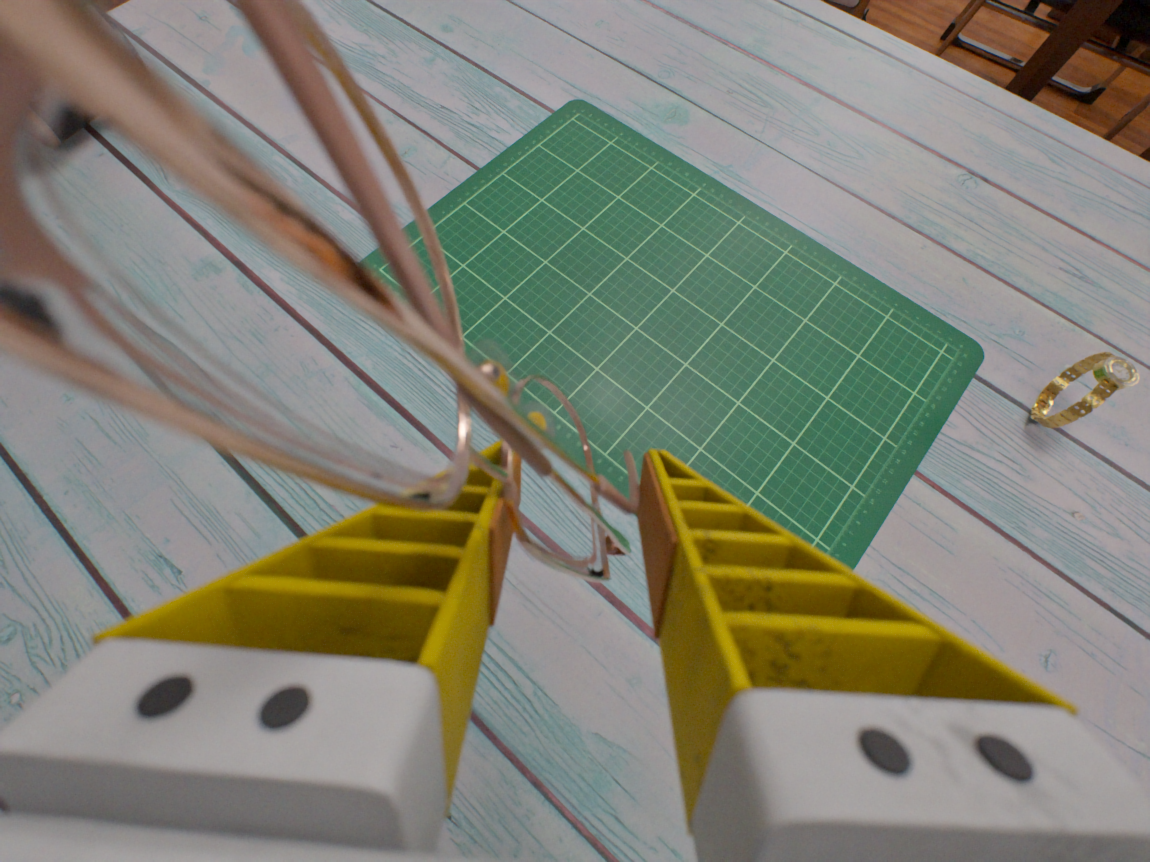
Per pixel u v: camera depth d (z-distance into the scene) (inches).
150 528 12.72
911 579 12.53
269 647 2.51
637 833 10.50
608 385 14.34
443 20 20.69
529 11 20.99
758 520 3.34
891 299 15.61
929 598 12.36
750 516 3.40
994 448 13.88
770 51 20.24
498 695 11.44
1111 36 71.53
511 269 15.81
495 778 10.84
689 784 2.44
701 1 21.45
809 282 15.80
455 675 2.36
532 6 21.13
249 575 2.44
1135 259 16.52
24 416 13.82
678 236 16.41
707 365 14.63
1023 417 14.25
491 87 19.14
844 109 19.00
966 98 19.40
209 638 2.34
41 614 11.91
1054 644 11.99
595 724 11.25
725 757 1.98
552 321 15.12
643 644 11.89
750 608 2.79
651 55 20.01
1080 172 18.00
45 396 14.06
